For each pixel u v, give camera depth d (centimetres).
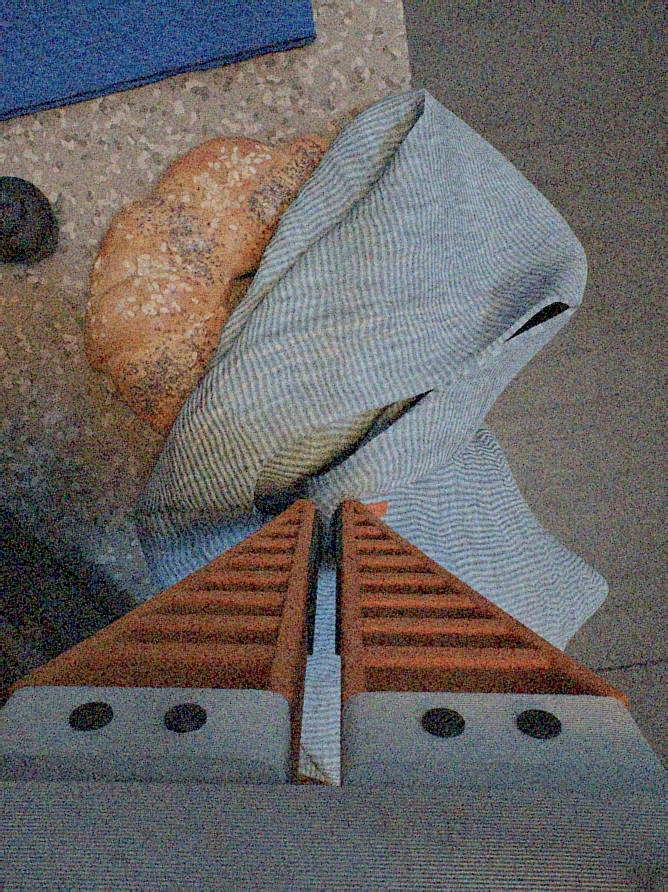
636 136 115.1
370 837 5.8
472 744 7.5
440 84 113.4
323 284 17.9
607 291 115.6
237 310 18.7
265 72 22.6
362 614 11.2
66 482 22.7
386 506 18.9
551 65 114.1
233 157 19.9
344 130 20.0
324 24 22.6
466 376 19.0
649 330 116.1
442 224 19.3
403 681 9.4
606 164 115.0
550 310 24.3
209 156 20.2
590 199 115.0
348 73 22.7
